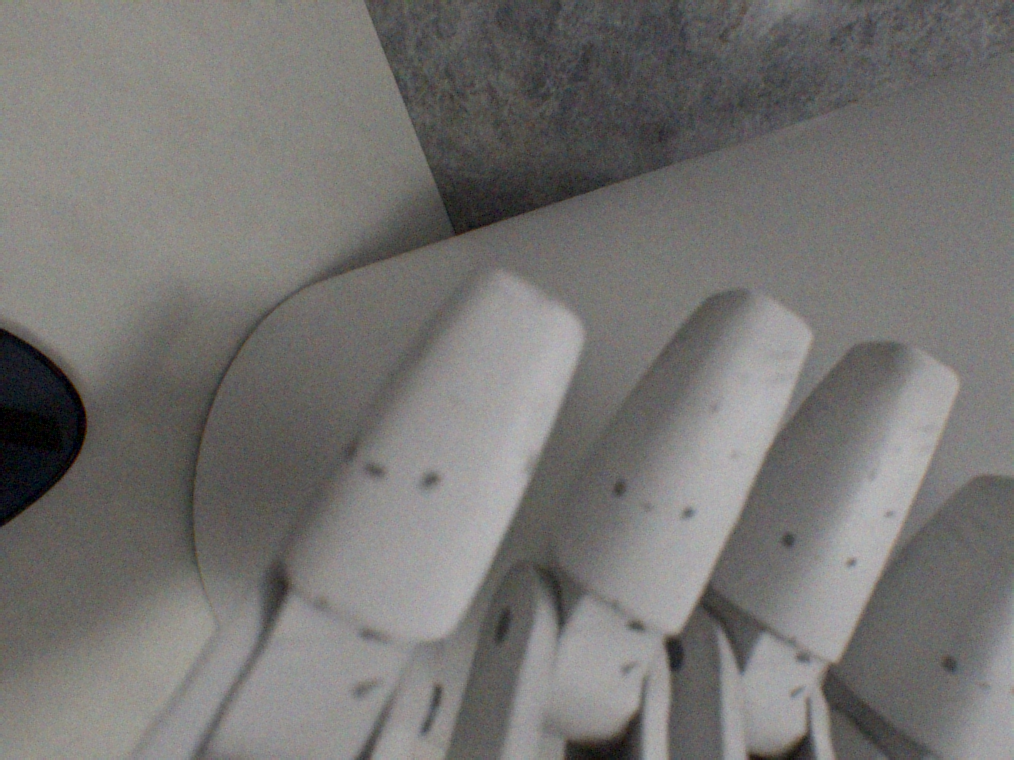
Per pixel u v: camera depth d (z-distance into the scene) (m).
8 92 0.093
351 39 0.217
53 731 0.089
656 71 0.227
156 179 0.120
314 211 0.179
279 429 0.105
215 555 0.111
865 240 0.061
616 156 0.260
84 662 0.095
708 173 0.090
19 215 0.092
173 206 0.124
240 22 0.153
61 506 0.094
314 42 0.190
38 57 0.098
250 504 0.105
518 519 0.072
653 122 0.244
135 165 0.115
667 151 0.252
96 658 0.097
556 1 0.216
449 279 0.105
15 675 0.085
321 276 0.179
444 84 0.253
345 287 0.134
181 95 0.129
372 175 0.223
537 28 0.225
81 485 0.098
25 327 0.091
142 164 0.117
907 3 0.190
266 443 0.106
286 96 0.170
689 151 0.250
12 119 0.093
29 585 0.088
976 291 0.052
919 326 0.053
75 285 0.100
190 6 0.135
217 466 0.113
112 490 0.103
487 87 0.249
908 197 0.062
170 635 0.112
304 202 0.174
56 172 0.099
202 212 0.132
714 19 0.208
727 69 0.220
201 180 0.133
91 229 0.104
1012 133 0.061
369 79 0.229
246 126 0.151
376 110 0.233
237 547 0.107
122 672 0.101
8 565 0.086
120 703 0.101
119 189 0.111
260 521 0.102
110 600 0.101
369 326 0.107
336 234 0.191
